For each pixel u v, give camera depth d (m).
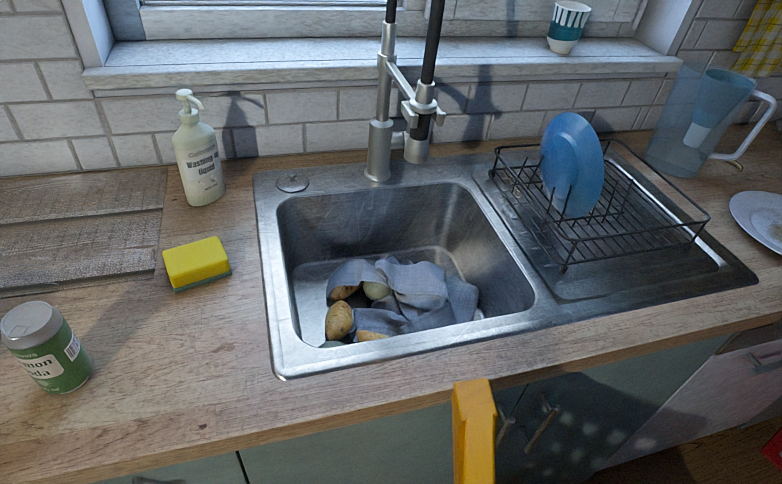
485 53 1.005
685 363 0.886
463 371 0.645
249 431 0.553
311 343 0.866
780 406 1.445
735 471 1.495
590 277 0.814
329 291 0.931
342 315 0.856
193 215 0.835
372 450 0.734
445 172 1.014
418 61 0.932
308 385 0.607
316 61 0.884
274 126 0.955
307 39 0.969
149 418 0.552
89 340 0.623
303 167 0.976
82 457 0.511
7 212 0.792
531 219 0.894
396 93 0.982
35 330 0.487
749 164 1.188
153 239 0.777
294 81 0.872
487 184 1.006
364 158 1.030
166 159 0.932
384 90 0.845
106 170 0.910
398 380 0.625
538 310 0.740
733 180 1.117
